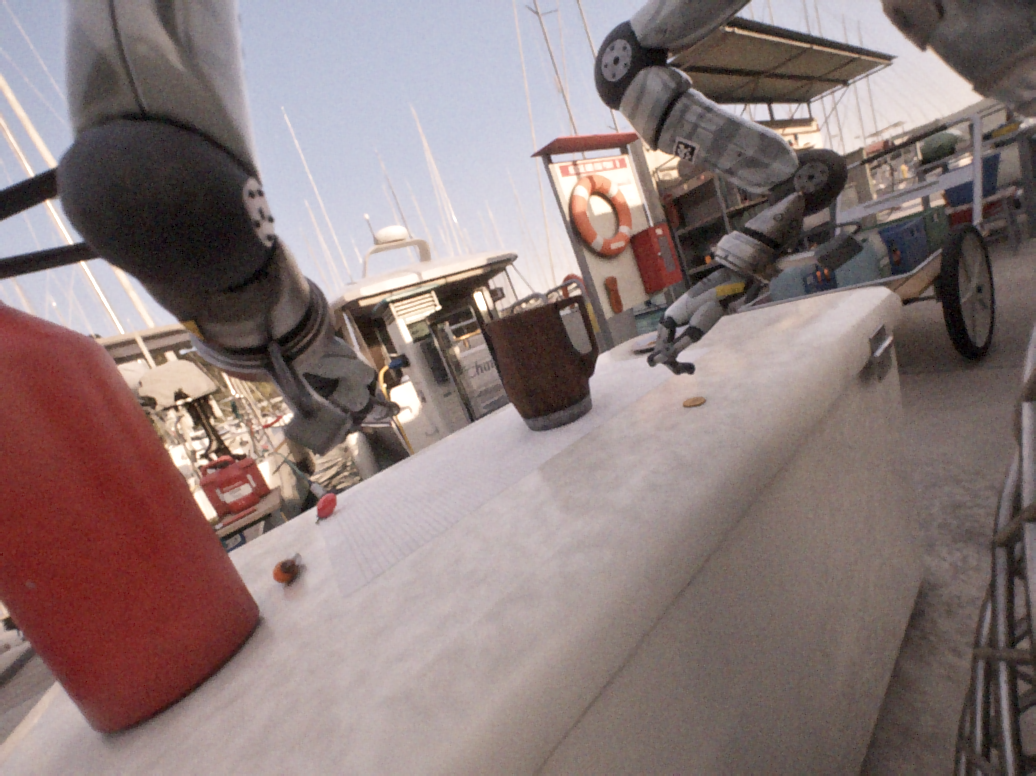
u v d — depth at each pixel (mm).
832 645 465
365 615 283
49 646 243
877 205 2095
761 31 3307
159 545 273
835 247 286
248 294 156
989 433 1048
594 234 3209
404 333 2127
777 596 388
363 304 4606
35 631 241
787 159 323
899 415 652
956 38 144
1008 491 240
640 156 3922
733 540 343
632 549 262
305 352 190
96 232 113
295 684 240
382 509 490
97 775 229
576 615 230
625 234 3427
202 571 292
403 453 3518
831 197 322
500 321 522
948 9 138
